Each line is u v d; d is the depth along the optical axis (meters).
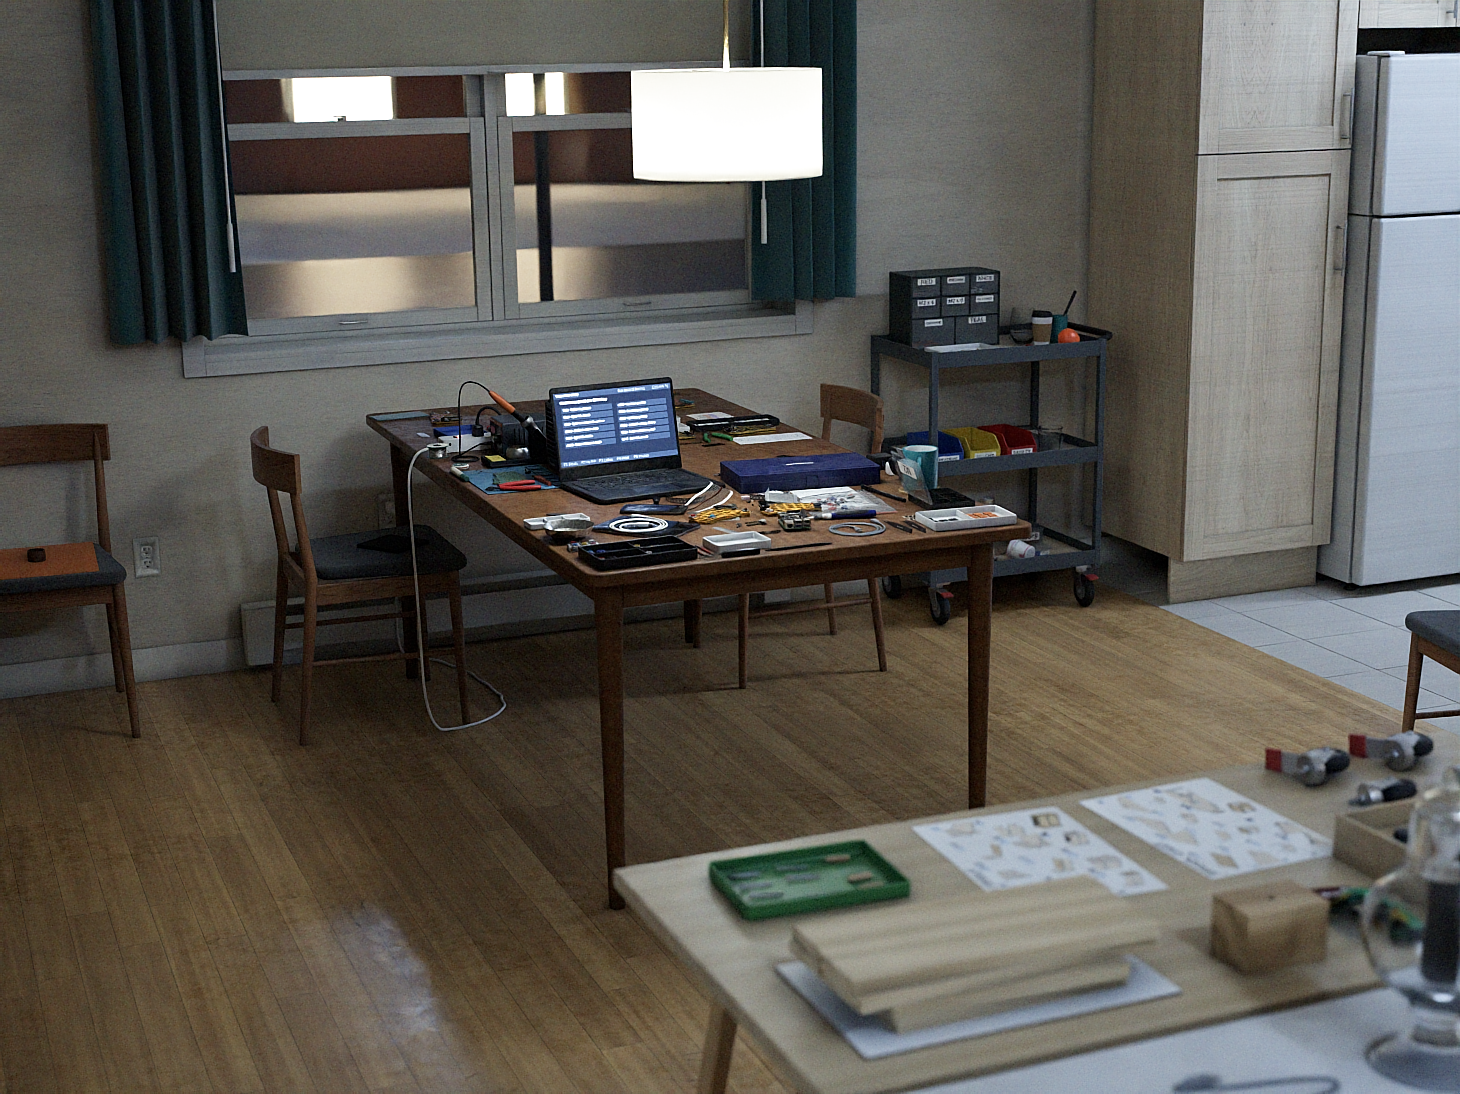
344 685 5.952
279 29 5.875
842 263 6.450
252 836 4.835
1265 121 6.356
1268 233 6.446
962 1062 2.135
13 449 5.719
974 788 4.677
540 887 4.523
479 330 6.301
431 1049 3.807
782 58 6.199
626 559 4.167
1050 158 6.775
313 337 6.165
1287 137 6.389
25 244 5.653
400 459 5.843
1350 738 3.012
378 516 6.182
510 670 6.070
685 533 4.441
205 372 5.897
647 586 4.275
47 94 5.595
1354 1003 2.251
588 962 4.154
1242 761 5.233
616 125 6.379
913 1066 2.128
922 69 6.539
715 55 6.373
